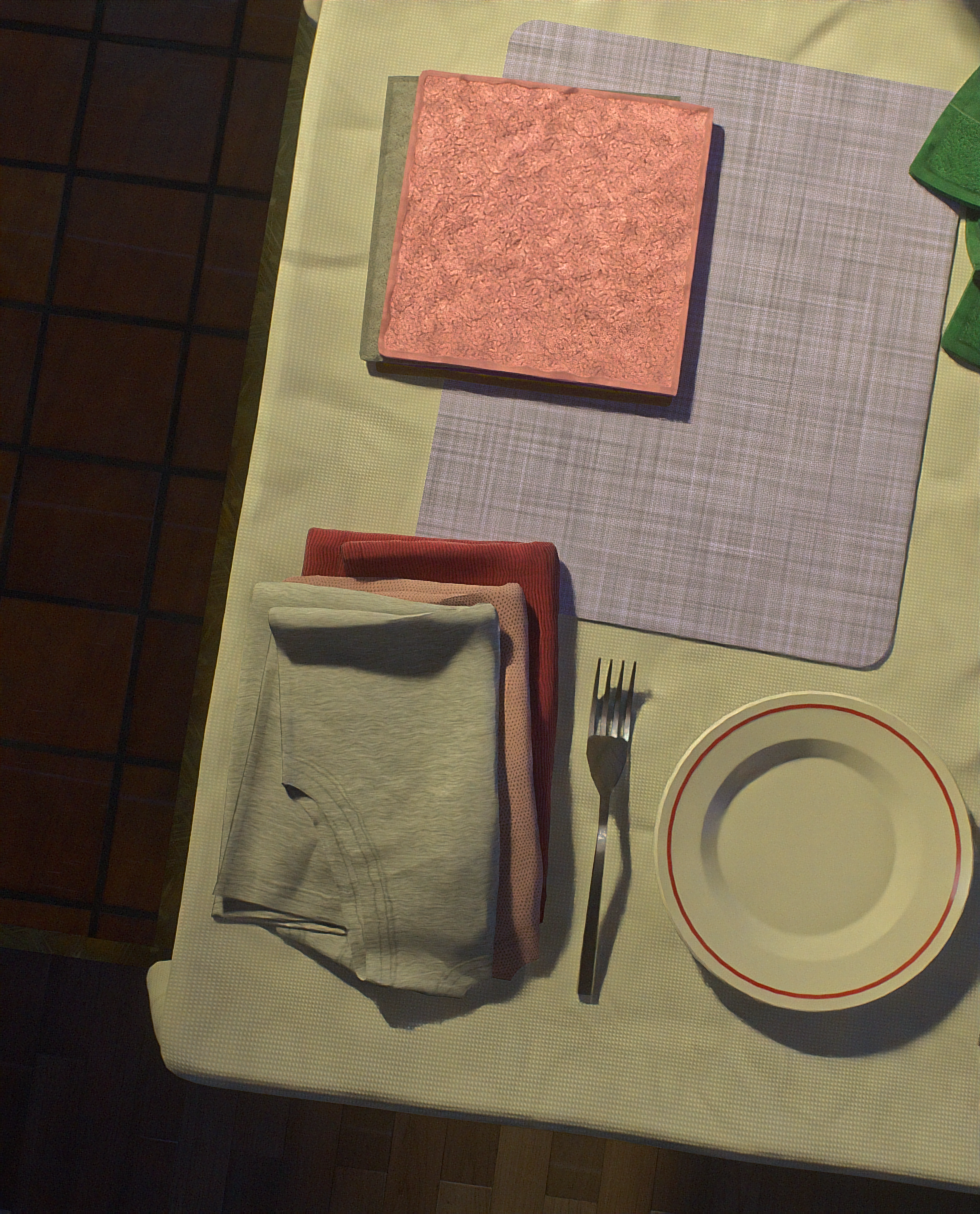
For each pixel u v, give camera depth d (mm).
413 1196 1314
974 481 620
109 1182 1314
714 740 591
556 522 616
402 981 585
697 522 616
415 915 580
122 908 1340
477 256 615
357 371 623
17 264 1395
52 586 1366
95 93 1411
